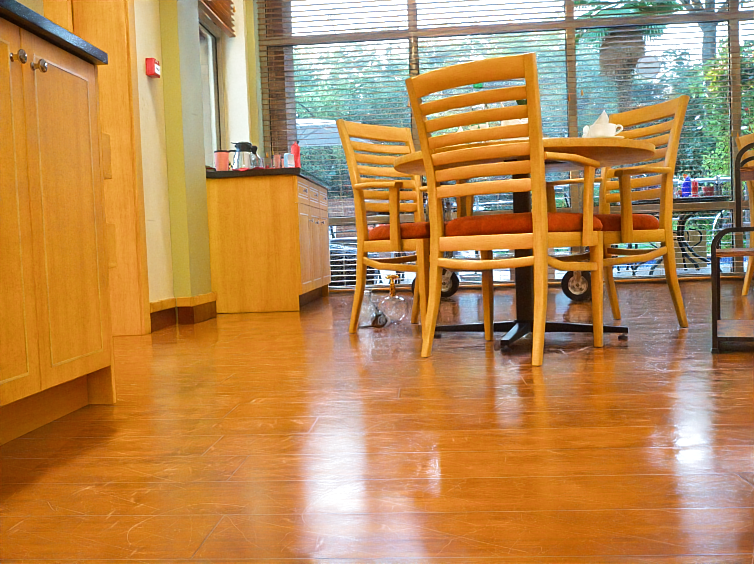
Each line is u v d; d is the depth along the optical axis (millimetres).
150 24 3879
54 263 1689
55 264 1694
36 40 1641
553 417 1638
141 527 1073
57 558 972
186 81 4122
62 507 1170
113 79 3561
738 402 1707
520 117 2316
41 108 1654
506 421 1619
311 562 932
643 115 3304
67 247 1752
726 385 1901
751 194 4462
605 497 1123
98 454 1476
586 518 1042
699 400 1744
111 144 3579
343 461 1366
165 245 3993
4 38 1515
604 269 3450
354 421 1674
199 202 4282
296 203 4616
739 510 1046
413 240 3055
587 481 1200
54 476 1338
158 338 3448
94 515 1129
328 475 1286
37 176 1628
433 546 967
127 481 1293
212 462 1391
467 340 2965
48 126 1682
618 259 2949
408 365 2414
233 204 4643
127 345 3228
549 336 2988
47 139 1676
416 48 6058
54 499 1210
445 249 2568
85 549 999
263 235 4639
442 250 2580
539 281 2337
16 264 1534
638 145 2569
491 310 2918
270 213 4629
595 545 949
